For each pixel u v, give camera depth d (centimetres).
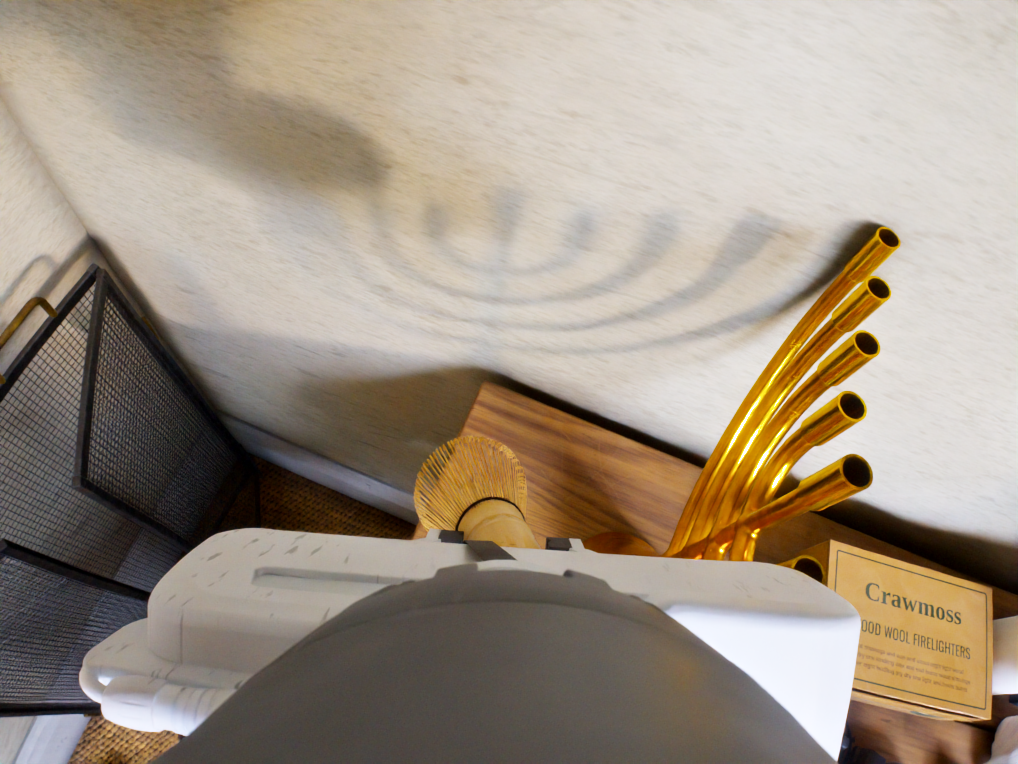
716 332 44.7
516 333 55.0
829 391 45.4
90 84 46.3
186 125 46.8
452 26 31.5
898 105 26.0
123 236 68.8
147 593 81.8
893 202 30.3
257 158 47.2
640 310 45.8
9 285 63.0
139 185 57.4
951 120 25.5
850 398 26.8
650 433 61.6
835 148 29.2
